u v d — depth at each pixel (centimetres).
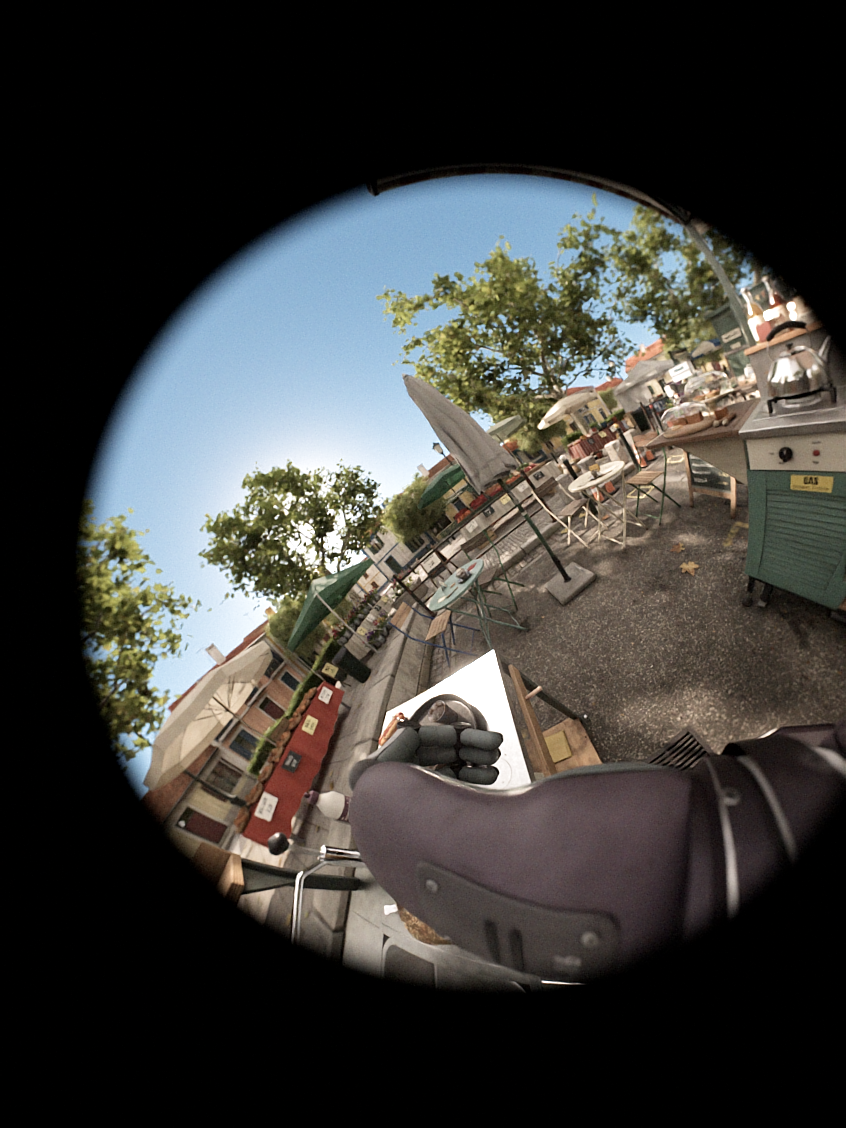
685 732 41.0
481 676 47.7
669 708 54.0
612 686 84.5
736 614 52.0
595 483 128.5
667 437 53.1
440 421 107.6
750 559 38.8
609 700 79.5
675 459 195.2
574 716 74.8
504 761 25.0
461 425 107.4
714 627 59.6
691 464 98.9
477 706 40.0
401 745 6.3
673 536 121.6
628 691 75.8
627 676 82.6
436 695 48.0
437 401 100.0
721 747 25.7
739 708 29.2
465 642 219.8
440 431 112.8
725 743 25.4
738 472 33.7
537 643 150.4
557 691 105.6
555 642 139.0
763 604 37.3
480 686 44.9
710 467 80.9
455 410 105.3
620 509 212.4
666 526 134.8
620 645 100.0
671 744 41.7
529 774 21.0
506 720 32.7
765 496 23.1
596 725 73.2
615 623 114.3
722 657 48.0
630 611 111.7
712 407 36.4
